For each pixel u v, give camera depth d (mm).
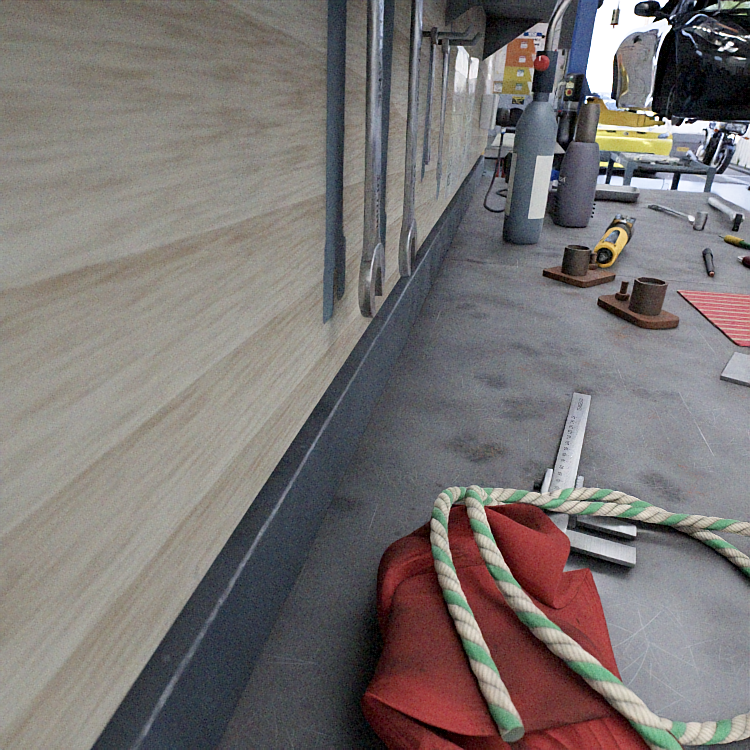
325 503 400
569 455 476
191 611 239
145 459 165
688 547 393
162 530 179
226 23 178
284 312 261
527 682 237
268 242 232
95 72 126
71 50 119
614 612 340
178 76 157
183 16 156
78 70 121
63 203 122
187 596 202
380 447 486
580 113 1277
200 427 195
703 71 4012
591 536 386
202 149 174
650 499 438
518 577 312
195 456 194
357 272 388
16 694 127
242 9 187
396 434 505
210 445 205
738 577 370
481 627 258
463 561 317
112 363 145
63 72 117
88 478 141
